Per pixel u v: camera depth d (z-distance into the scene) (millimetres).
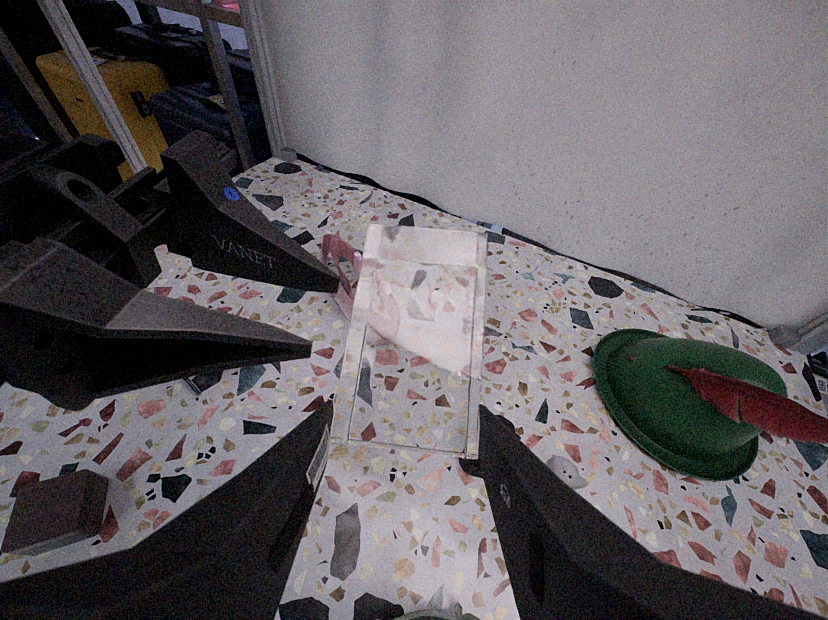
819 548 388
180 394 433
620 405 481
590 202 618
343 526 358
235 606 63
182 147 128
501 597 332
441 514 374
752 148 478
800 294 566
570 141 576
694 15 413
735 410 355
